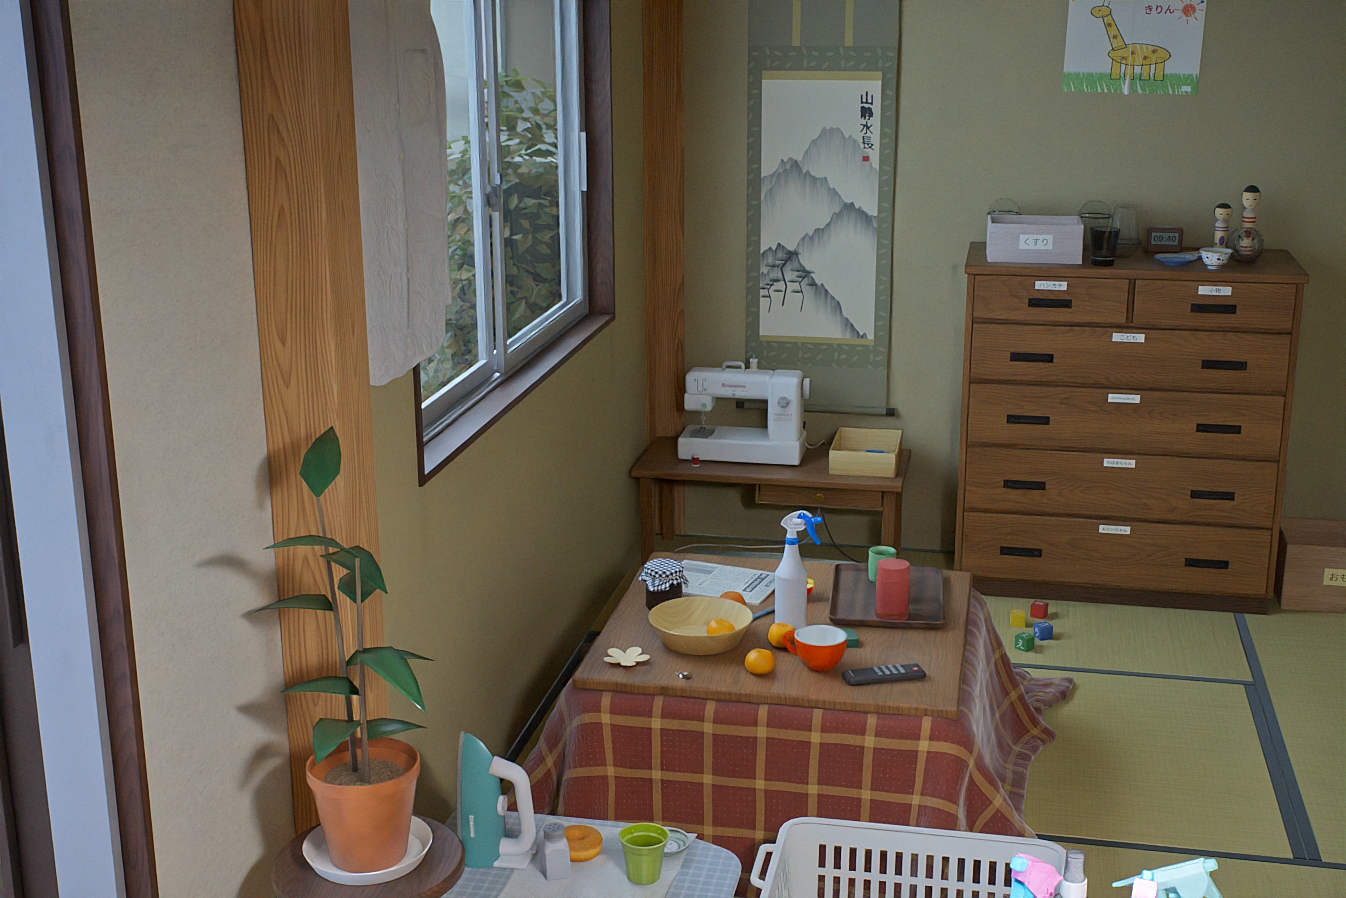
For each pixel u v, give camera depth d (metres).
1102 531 4.883
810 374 5.354
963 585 4.034
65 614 2.222
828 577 4.089
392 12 2.852
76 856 2.327
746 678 3.520
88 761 2.279
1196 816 3.754
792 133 5.158
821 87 5.102
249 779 2.657
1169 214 5.010
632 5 4.926
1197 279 4.633
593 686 3.526
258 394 2.616
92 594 2.226
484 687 3.848
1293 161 4.901
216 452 2.488
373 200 2.795
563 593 4.498
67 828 2.317
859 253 5.220
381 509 3.155
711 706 3.471
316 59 2.467
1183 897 1.787
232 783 2.599
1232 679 4.460
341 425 2.628
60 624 2.228
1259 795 3.847
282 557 2.699
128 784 2.307
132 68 2.201
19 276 2.099
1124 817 3.750
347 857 2.506
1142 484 4.822
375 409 3.099
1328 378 5.048
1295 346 4.647
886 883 3.217
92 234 2.112
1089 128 4.988
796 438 5.148
